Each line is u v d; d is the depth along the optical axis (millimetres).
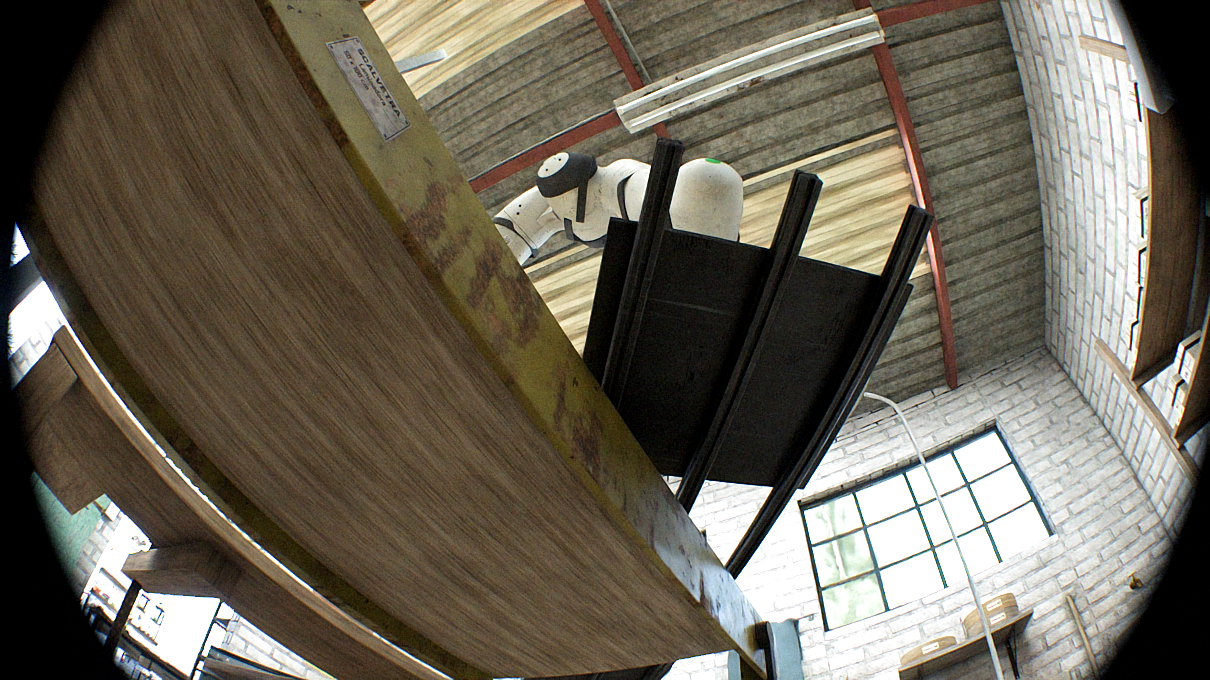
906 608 2196
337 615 787
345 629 786
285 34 229
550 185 977
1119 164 1460
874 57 2167
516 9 2253
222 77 327
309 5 253
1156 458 1584
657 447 591
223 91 334
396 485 577
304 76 244
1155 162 935
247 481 613
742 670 707
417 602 748
